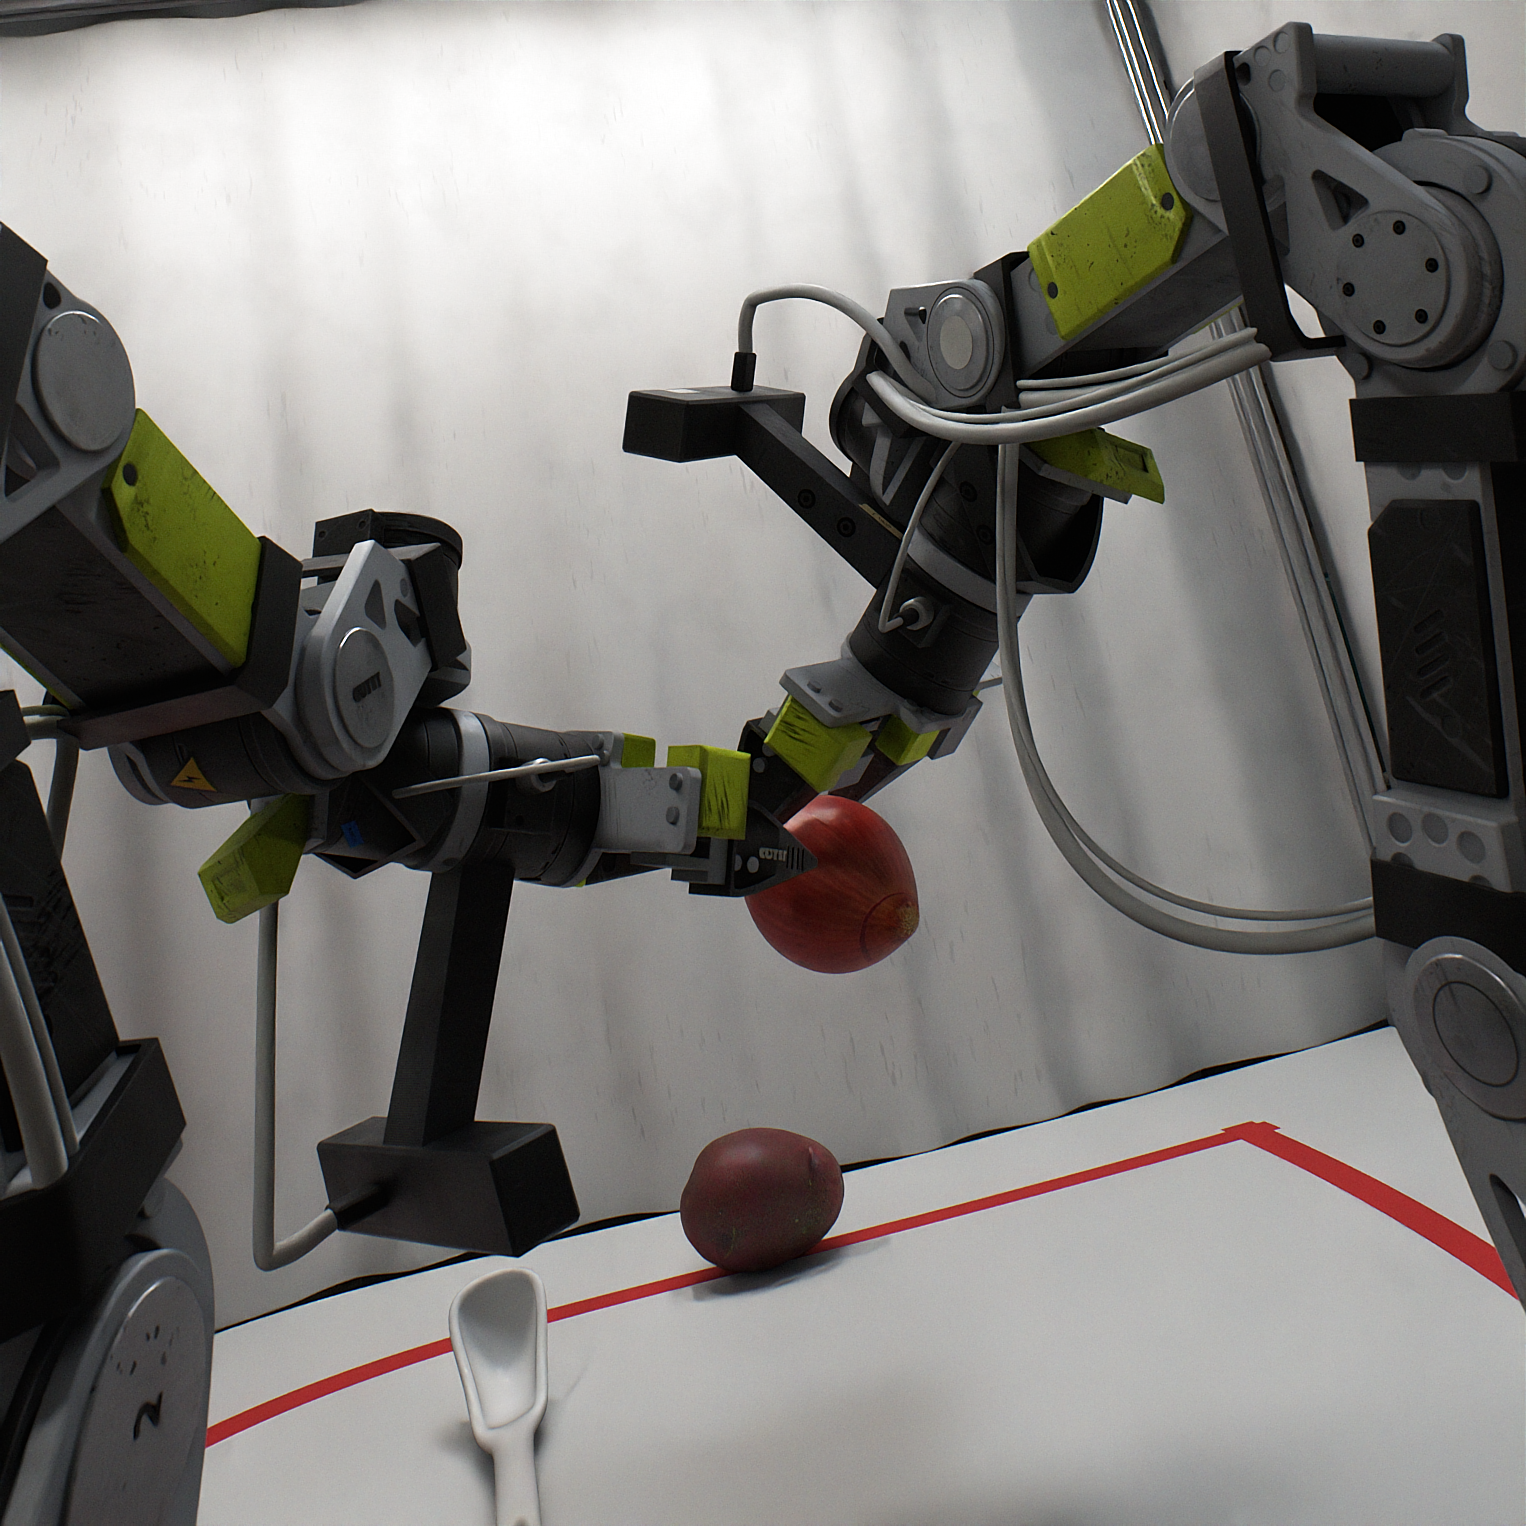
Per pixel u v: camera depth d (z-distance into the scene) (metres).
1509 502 0.398
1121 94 1.297
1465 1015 0.375
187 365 1.087
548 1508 0.584
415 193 1.168
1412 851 0.396
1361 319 0.416
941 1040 0.969
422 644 0.514
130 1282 0.309
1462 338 0.396
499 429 1.107
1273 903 1.020
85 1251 0.290
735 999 0.970
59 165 1.145
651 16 1.259
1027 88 1.273
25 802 0.331
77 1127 0.311
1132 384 0.469
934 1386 0.604
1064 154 1.253
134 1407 0.303
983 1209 0.793
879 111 1.247
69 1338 0.301
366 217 1.162
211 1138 0.885
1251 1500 0.517
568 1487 0.593
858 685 0.593
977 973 0.987
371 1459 0.656
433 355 1.117
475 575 1.060
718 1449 0.592
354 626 0.475
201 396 1.080
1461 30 0.920
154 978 0.923
